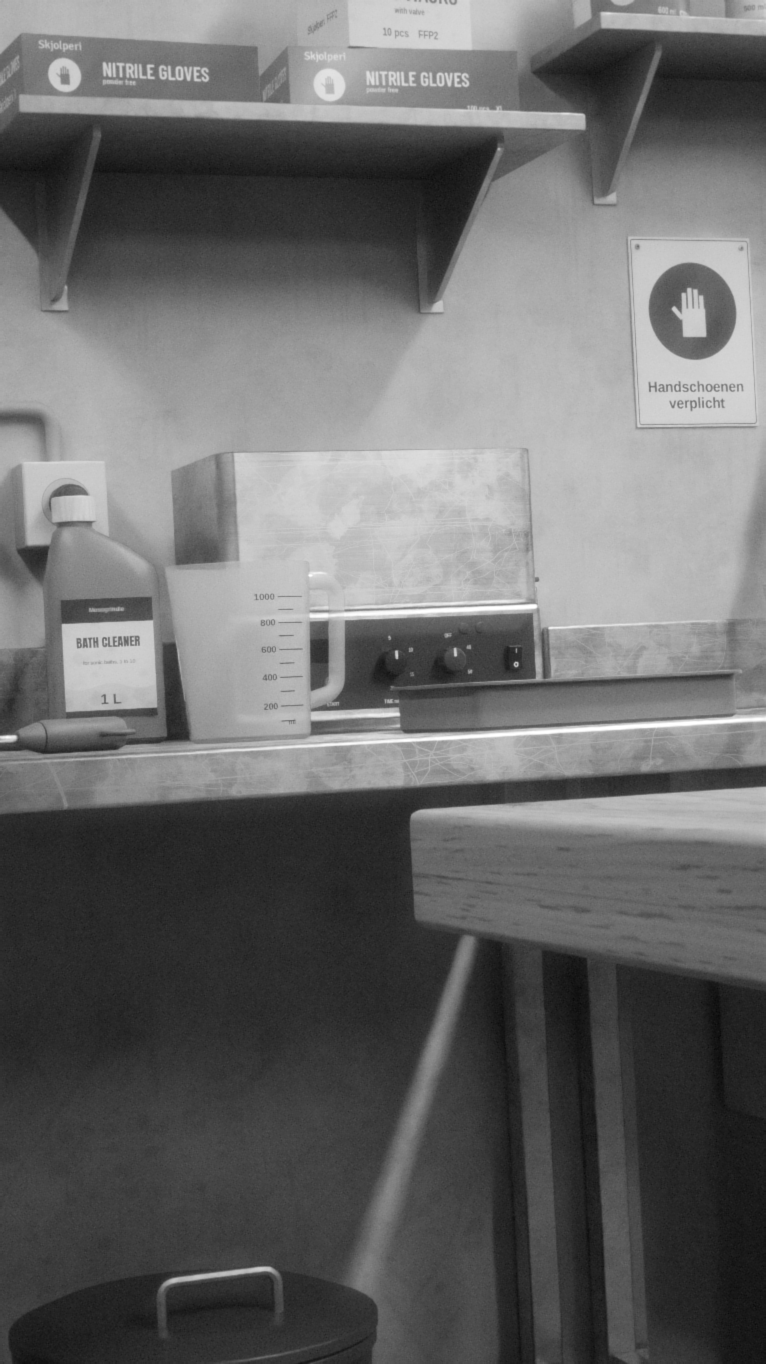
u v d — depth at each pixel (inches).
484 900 23.48
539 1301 104.61
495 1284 106.40
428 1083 105.60
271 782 74.75
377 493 93.74
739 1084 22.60
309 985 103.94
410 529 94.14
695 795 25.35
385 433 105.67
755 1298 23.01
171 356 102.62
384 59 97.70
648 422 109.67
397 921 105.32
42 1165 100.00
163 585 102.27
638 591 109.45
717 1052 22.95
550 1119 104.99
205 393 103.07
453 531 94.73
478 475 95.12
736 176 111.57
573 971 107.96
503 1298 106.50
